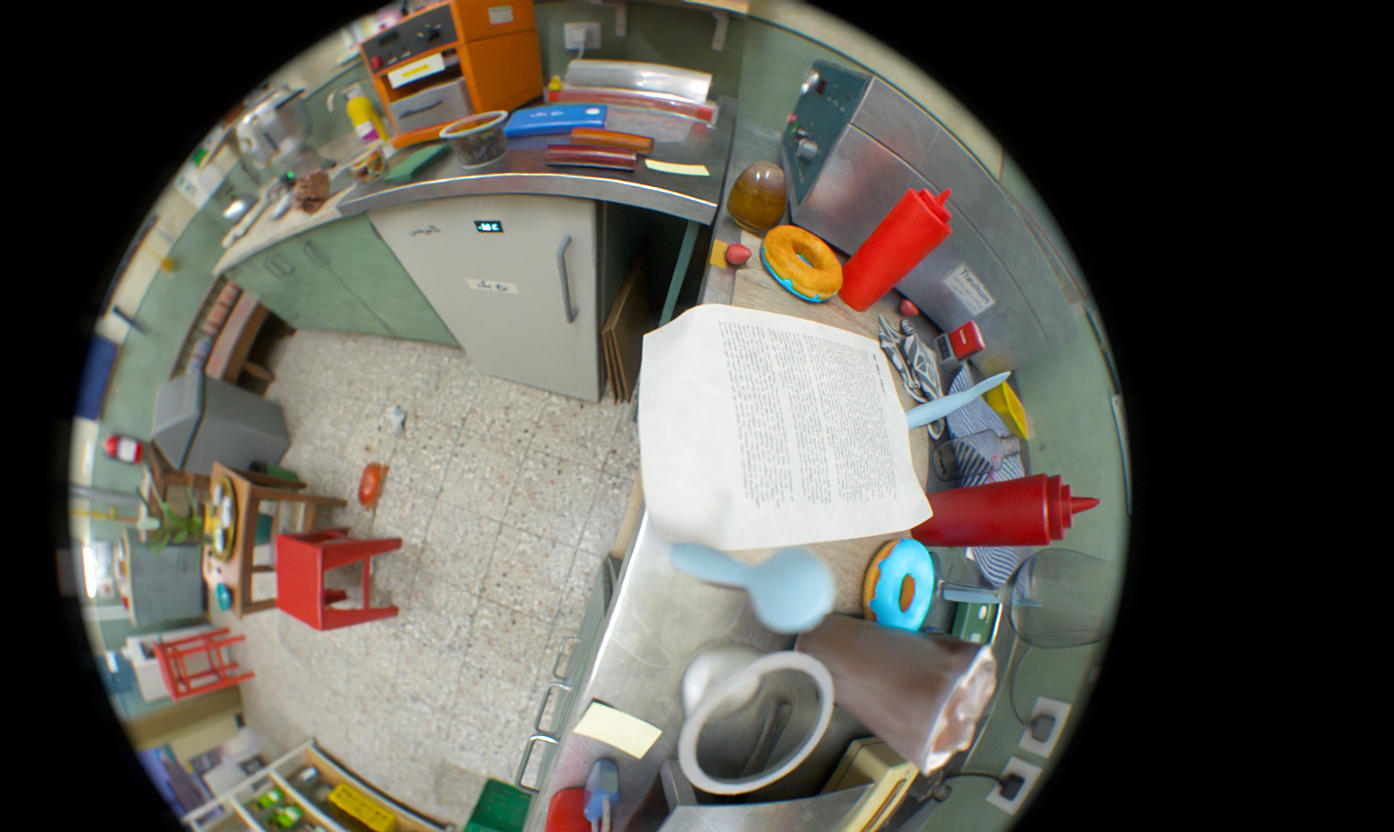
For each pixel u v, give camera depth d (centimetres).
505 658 105.0
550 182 27.0
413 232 40.3
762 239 24.2
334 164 37.6
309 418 116.3
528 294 57.5
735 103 26.7
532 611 107.1
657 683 19.7
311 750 85.8
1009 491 9.2
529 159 26.4
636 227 62.1
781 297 23.2
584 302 56.3
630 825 17.9
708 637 20.1
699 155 26.8
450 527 110.4
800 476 21.2
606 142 25.0
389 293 75.4
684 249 35.4
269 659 100.8
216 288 65.4
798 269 20.2
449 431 114.6
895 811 11.5
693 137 27.8
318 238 44.6
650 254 90.0
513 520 110.8
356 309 87.6
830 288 20.4
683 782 16.0
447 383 117.0
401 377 117.7
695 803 13.7
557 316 63.6
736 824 12.1
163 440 36.8
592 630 44.3
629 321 82.7
